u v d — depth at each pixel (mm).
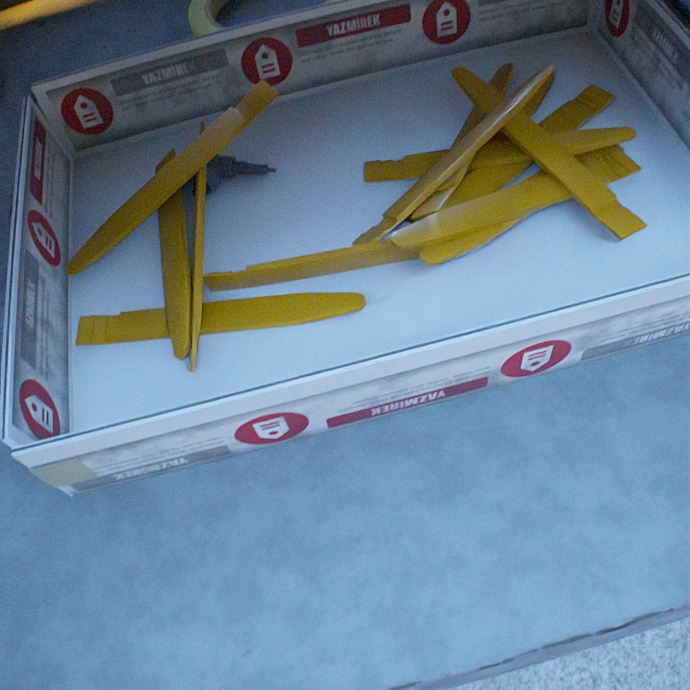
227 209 348
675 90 324
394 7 357
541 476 258
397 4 356
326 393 249
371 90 383
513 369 267
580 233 312
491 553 245
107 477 269
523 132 328
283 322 304
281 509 265
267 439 271
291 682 231
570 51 381
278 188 351
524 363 265
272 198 348
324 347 298
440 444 270
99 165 381
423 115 367
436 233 294
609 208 303
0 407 248
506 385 280
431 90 377
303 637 238
